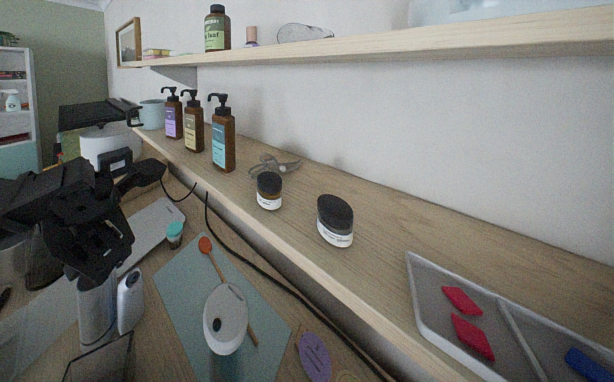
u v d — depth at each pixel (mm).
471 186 200
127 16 1132
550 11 74
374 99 258
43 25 1393
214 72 524
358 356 263
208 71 544
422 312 121
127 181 248
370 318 124
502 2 134
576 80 156
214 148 303
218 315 240
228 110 292
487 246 167
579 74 155
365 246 168
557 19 72
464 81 200
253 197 232
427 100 221
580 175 157
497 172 188
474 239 174
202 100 576
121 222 214
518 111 177
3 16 1246
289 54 157
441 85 212
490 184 191
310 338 275
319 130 317
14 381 244
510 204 183
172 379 245
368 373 249
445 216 201
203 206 555
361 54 125
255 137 424
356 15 268
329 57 155
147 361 260
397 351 255
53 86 1447
